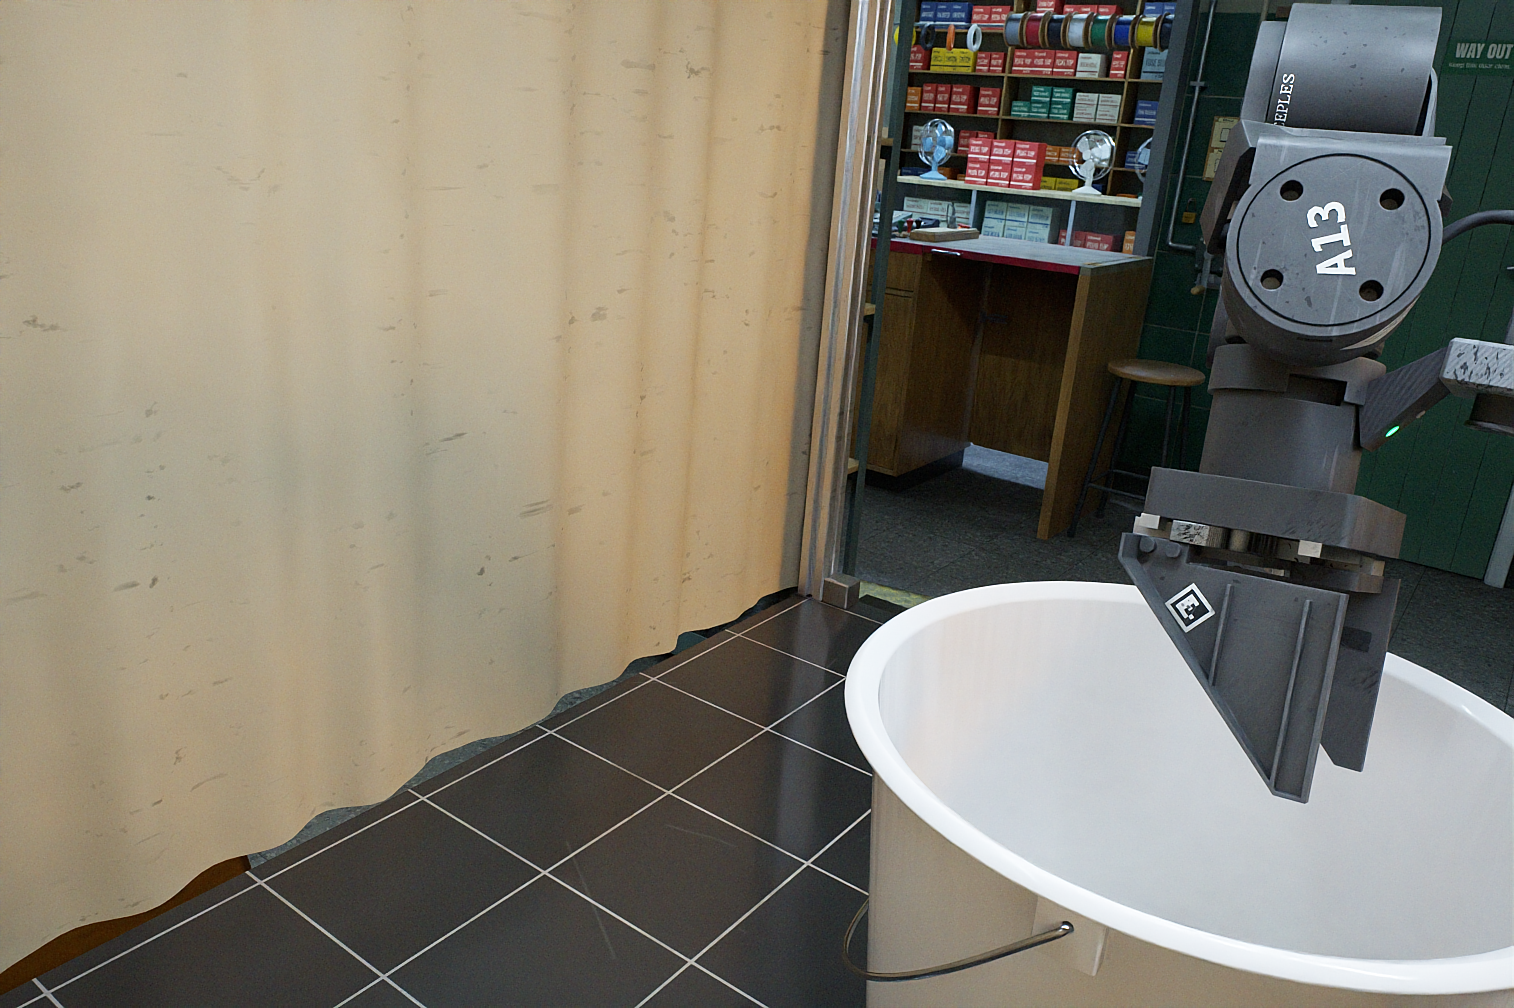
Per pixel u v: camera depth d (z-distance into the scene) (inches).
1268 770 15.33
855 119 40.61
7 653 22.98
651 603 39.89
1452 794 18.63
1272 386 16.36
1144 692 22.42
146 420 23.73
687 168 35.45
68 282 21.76
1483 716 18.29
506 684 34.32
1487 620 134.88
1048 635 22.11
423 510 30.62
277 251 25.17
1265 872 21.87
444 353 29.95
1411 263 13.39
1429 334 144.65
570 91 30.69
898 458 161.61
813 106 40.52
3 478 22.12
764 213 38.92
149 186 22.72
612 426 35.55
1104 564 143.63
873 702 17.30
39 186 21.04
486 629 33.44
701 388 39.56
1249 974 12.85
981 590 21.56
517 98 29.17
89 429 22.73
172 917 26.29
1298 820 21.30
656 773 33.42
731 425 40.83
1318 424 16.23
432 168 28.20
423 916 26.92
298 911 26.78
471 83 28.39
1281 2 146.21
